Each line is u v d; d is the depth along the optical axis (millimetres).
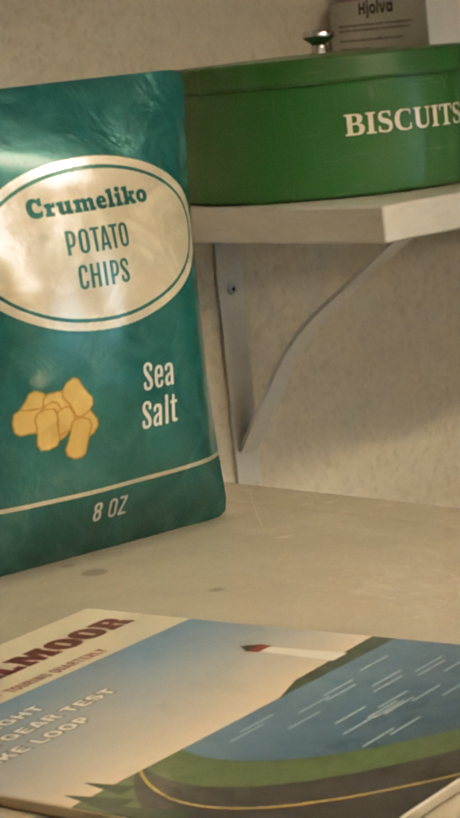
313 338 1544
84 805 698
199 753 739
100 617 935
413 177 1291
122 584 1011
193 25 1442
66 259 1027
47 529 1055
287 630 883
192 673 836
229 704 791
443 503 1657
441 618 894
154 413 1072
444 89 1300
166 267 1067
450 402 1655
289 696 793
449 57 1300
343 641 858
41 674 856
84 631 915
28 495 1039
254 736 751
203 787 704
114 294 1042
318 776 703
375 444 1598
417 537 1042
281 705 783
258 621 921
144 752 746
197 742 751
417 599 929
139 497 1086
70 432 1040
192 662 851
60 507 1053
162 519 1106
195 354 1088
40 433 1031
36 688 837
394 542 1037
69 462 1045
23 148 1022
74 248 1029
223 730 761
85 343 1036
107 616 936
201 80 1305
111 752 750
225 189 1312
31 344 1020
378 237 1208
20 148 1021
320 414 1555
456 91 1311
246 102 1287
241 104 1289
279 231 1265
